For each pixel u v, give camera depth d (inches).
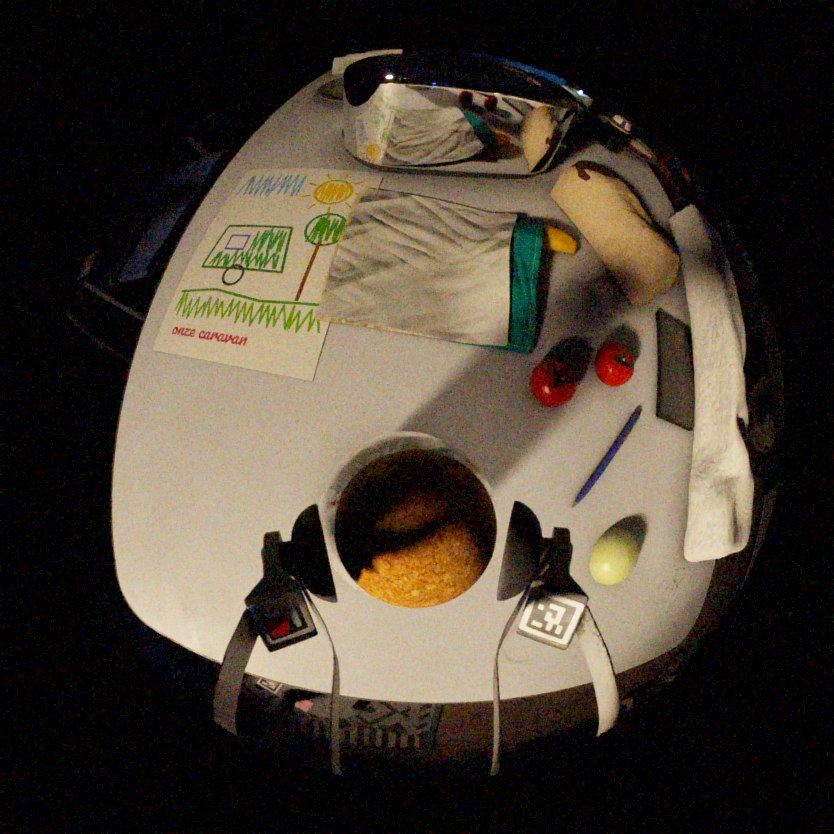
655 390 14.94
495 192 16.21
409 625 12.01
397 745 31.16
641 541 13.46
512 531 4.58
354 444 13.11
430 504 4.88
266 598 3.62
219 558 11.71
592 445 14.03
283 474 12.64
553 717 34.51
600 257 16.04
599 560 12.59
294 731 30.01
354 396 13.44
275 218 14.62
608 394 14.56
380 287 14.25
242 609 11.40
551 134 12.35
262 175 15.20
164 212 25.96
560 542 4.54
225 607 11.31
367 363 13.73
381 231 14.82
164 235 24.36
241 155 15.57
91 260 13.89
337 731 2.24
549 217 16.26
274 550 4.46
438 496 4.97
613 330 15.26
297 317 13.76
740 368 11.37
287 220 14.65
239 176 15.16
